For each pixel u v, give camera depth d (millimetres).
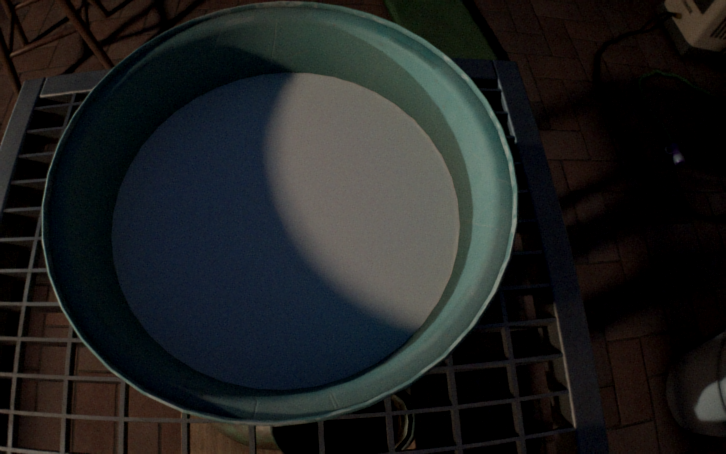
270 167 334
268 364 278
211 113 350
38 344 326
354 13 328
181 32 312
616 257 1128
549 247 382
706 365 847
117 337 226
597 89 1370
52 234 241
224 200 321
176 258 300
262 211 320
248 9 324
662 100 1391
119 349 221
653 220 1186
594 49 1454
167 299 288
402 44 323
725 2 1230
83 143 272
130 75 295
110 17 1345
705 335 1057
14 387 297
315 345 285
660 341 1042
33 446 824
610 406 968
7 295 355
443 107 326
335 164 339
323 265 307
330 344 287
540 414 956
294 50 353
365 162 342
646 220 1183
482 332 367
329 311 295
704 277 1127
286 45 348
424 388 962
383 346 289
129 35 1314
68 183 258
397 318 297
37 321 936
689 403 886
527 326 364
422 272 311
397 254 315
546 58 1403
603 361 1012
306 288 300
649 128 1329
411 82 338
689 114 1385
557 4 1539
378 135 353
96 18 1341
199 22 316
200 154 334
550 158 1238
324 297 299
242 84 364
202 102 354
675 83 1439
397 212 328
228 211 317
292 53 355
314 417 212
